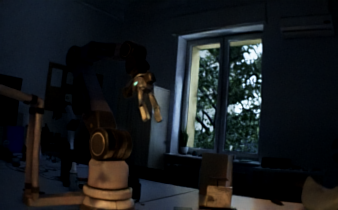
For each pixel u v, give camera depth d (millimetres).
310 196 1419
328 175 3155
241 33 4403
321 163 3238
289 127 3570
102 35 5356
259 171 3319
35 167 637
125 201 768
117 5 5433
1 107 3401
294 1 3665
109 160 785
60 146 4139
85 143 4570
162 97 4639
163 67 4976
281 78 3711
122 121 4803
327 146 3219
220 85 4519
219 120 4471
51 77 4477
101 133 779
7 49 3809
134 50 769
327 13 3222
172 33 4804
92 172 770
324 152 3234
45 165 2463
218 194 1517
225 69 4496
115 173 773
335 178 3090
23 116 4082
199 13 4524
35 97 637
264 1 3842
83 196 754
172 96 4786
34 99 634
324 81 3334
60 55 4618
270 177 3223
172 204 1580
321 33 3294
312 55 3463
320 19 3229
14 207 1044
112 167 778
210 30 4439
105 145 762
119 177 776
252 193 3330
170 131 4725
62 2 4571
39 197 654
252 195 3326
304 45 3542
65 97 4713
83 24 4977
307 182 1541
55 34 4510
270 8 3893
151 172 2464
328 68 3311
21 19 3961
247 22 3985
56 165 2514
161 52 5045
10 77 3472
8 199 1138
